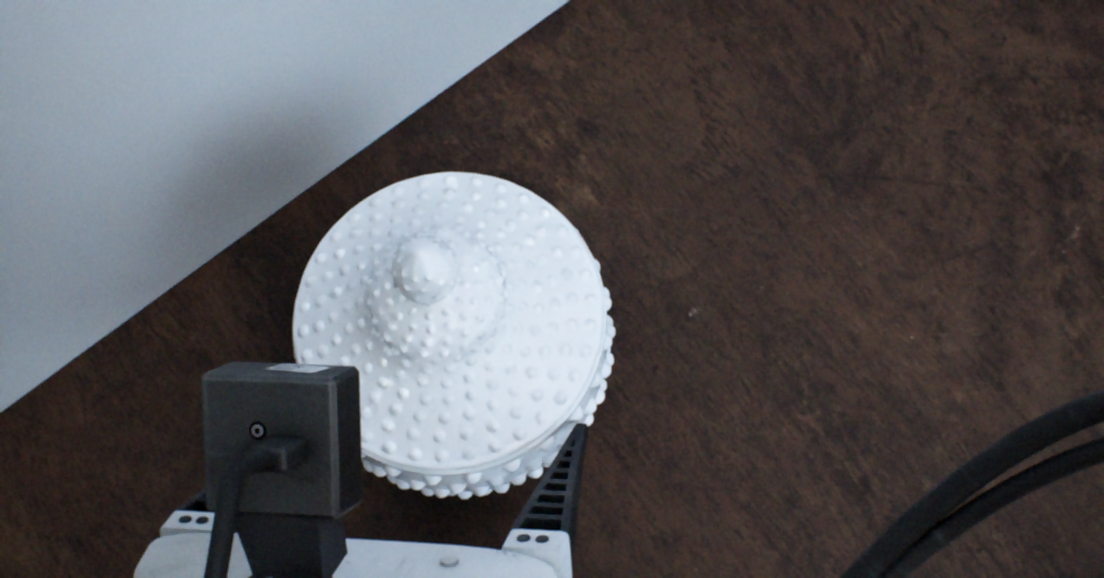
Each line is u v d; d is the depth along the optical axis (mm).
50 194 810
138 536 900
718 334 901
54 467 913
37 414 922
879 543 484
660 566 873
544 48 951
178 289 933
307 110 885
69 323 900
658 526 879
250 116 860
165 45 780
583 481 888
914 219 908
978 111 920
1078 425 448
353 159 943
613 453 890
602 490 886
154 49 778
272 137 885
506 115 942
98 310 907
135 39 765
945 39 932
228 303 928
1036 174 909
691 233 917
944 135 919
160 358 924
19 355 894
